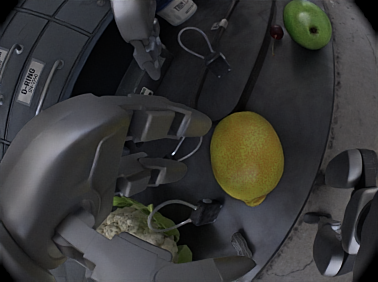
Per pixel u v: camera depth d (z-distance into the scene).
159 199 0.275
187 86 0.301
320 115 0.134
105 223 0.193
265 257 0.135
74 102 0.058
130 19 0.117
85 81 0.418
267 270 0.724
